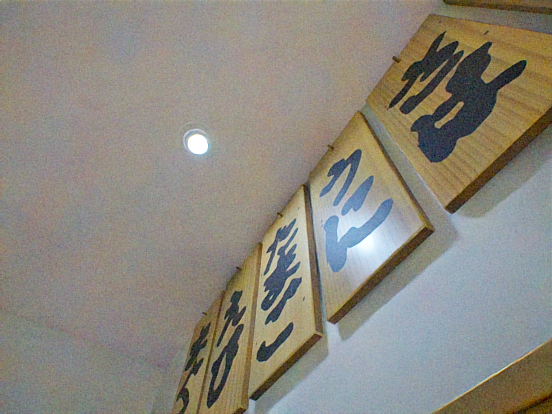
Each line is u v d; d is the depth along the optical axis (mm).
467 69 472
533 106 343
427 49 610
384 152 578
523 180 336
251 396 571
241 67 771
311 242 673
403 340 368
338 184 666
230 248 1027
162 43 751
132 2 714
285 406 501
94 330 1217
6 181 927
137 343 1249
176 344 1250
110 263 1063
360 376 398
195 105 815
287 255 720
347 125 782
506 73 400
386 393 355
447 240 382
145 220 982
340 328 474
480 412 235
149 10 721
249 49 752
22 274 1091
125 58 767
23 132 858
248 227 988
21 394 1040
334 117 823
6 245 1034
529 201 319
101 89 802
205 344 932
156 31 739
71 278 1096
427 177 433
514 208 329
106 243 1025
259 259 907
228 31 736
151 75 784
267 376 548
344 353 442
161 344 1251
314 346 509
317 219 673
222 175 905
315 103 807
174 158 884
